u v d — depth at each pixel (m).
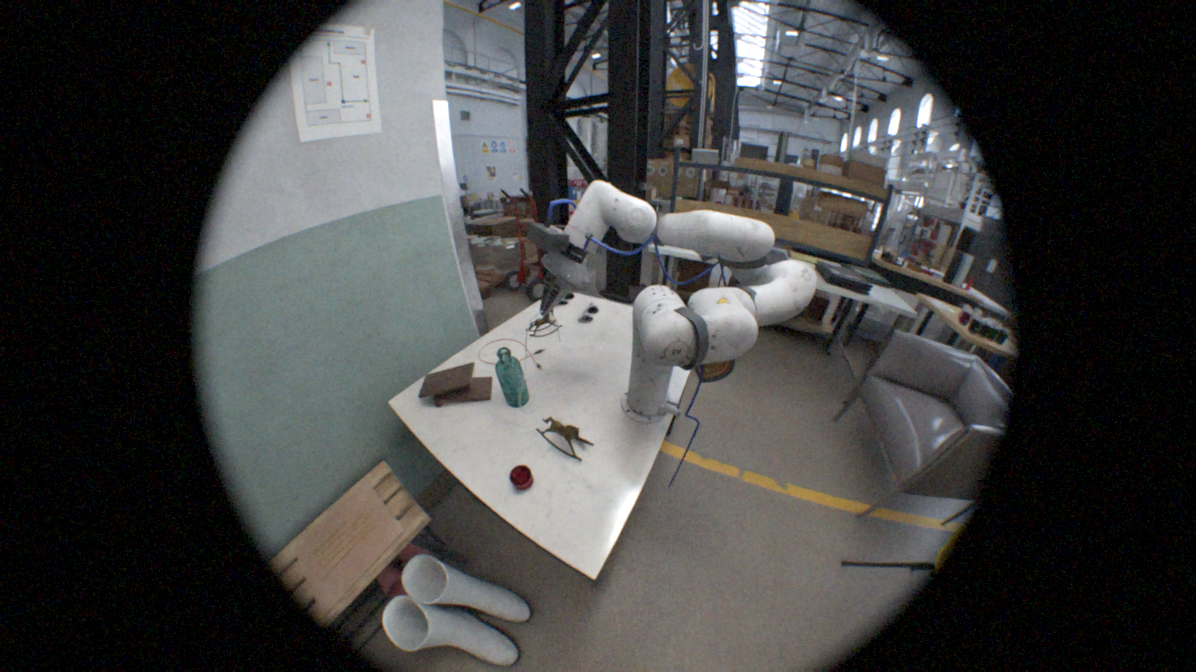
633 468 0.469
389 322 0.628
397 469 0.712
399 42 0.350
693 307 0.456
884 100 9.485
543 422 0.564
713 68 5.625
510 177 7.889
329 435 0.489
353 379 0.550
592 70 15.069
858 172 1.215
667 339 0.362
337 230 0.434
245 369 0.285
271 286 0.323
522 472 0.434
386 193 0.515
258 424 0.310
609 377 0.697
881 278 1.206
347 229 0.456
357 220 0.472
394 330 0.647
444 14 6.039
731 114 10.970
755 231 0.427
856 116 14.395
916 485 0.528
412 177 0.563
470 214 3.548
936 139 5.565
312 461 0.439
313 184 0.347
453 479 0.978
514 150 7.586
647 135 2.003
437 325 0.787
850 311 1.571
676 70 4.603
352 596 0.299
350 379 0.541
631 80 1.552
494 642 0.444
